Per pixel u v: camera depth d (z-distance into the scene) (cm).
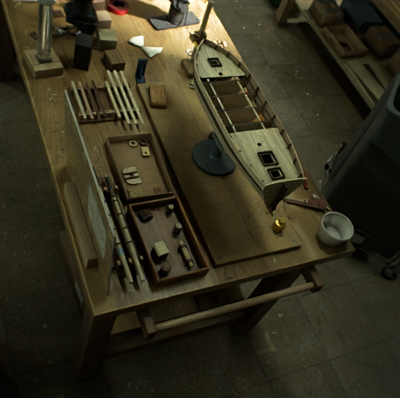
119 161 153.5
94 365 179.0
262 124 142.7
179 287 134.7
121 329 184.2
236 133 137.3
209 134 166.1
